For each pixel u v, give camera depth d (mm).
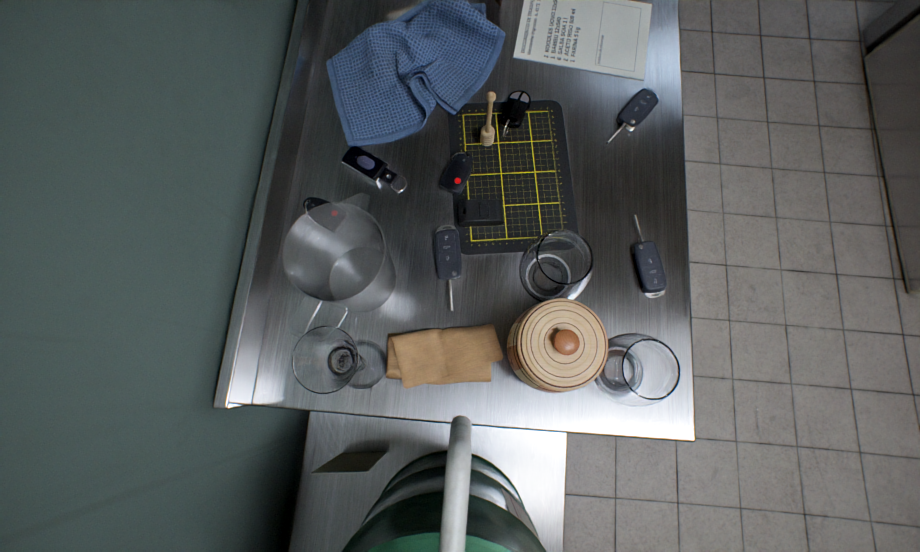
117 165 353
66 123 309
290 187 612
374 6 692
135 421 396
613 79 670
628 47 682
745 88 1697
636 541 1315
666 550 1311
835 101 1691
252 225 539
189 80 431
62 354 320
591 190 626
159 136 397
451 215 612
